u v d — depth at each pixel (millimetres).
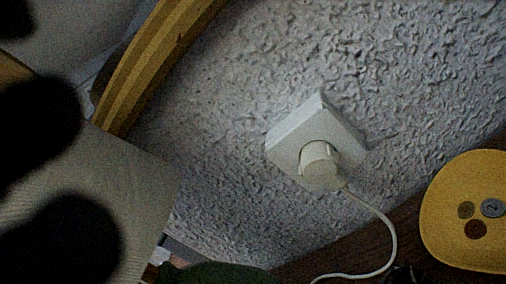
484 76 229
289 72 268
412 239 282
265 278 281
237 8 233
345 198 364
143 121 321
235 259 490
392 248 300
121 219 154
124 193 168
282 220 403
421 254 255
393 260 281
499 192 209
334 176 253
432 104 265
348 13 224
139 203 170
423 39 223
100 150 183
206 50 262
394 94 266
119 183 171
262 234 430
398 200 359
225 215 410
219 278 252
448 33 211
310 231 415
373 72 256
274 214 397
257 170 348
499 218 197
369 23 226
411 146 302
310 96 281
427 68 241
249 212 399
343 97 277
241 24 243
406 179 334
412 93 262
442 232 241
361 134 301
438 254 211
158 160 233
